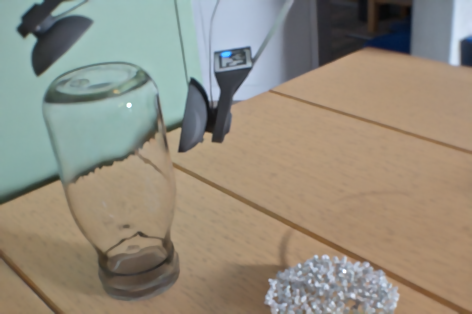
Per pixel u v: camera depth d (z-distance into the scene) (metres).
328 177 0.451
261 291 0.353
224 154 0.502
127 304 0.358
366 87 0.582
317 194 0.433
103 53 0.543
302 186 0.445
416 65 0.613
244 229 0.408
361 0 3.282
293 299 0.326
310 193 0.435
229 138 0.526
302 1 2.343
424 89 0.562
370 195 0.423
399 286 0.342
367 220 0.399
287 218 0.412
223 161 0.492
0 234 0.440
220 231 0.409
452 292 0.332
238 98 2.625
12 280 0.392
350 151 0.480
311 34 2.400
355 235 0.387
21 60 0.501
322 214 0.411
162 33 0.573
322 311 0.332
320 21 2.457
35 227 0.443
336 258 0.347
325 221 0.404
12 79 0.502
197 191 0.457
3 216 0.462
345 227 0.395
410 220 0.393
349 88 0.585
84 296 0.369
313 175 0.456
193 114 0.316
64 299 0.369
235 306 0.345
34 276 0.392
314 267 0.345
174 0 0.572
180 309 0.348
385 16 3.297
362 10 3.303
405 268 0.354
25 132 0.524
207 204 0.440
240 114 0.566
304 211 0.417
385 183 0.434
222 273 0.371
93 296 0.368
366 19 3.310
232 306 0.345
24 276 0.396
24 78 0.508
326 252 0.376
